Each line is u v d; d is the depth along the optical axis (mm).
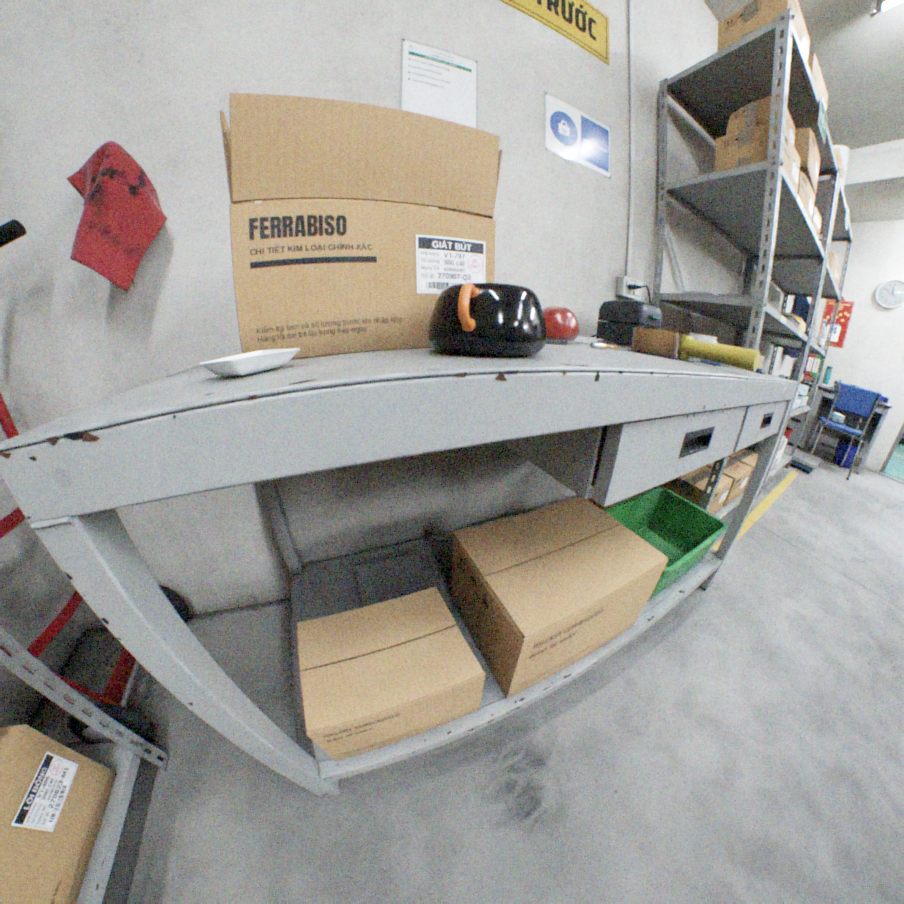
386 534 992
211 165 406
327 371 189
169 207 406
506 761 515
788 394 559
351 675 425
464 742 559
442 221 292
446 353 282
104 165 266
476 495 1080
